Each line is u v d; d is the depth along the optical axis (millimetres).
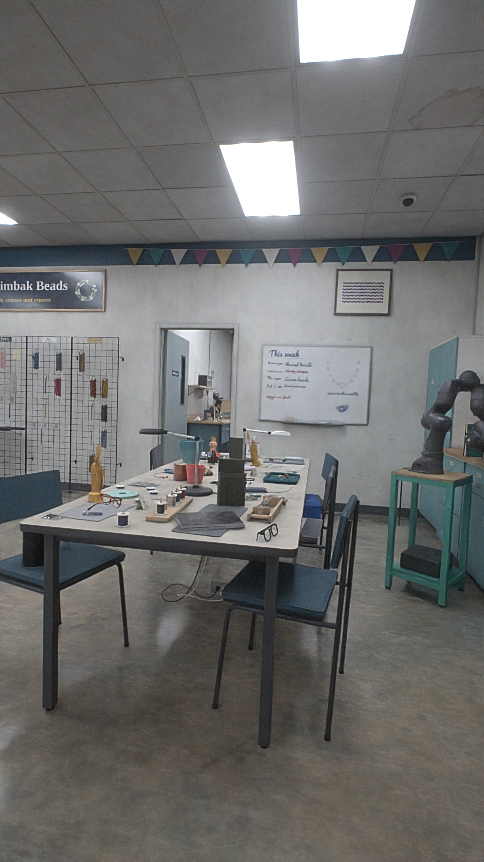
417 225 4253
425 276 4550
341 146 3009
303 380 4813
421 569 2719
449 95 2479
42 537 1795
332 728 1580
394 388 4667
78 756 1412
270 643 1445
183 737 1510
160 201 3955
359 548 3611
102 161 3324
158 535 1436
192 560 3188
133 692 1731
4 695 1684
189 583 2784
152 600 2529
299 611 1542
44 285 5272
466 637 2255
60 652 1980
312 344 4787
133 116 2777
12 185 3762
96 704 1655
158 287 5047
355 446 4771
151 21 2075
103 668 1876
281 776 1367
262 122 2787
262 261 4827
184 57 2284
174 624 2268
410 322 4601
